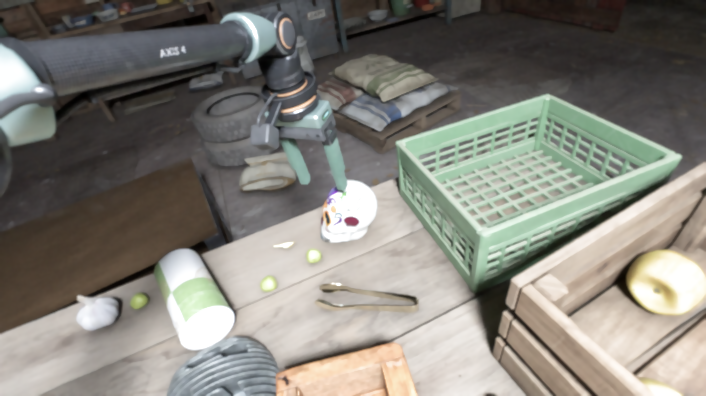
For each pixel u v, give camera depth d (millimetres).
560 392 325
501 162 727
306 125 431
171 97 3617
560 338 294
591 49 3051
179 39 252
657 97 2273
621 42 3081
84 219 1382
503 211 623
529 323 328
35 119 166
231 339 468
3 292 1125
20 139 164
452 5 4222
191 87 3596
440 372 427
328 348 473
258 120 368
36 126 168
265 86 434
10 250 1297
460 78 2949
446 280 529
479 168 723
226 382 401
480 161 711
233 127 2159
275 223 1851
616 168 1791
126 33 223
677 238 495
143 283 616
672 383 371
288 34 362
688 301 388
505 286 506
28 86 162
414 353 450
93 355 517
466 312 484
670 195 384
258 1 3333
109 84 214
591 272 401
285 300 544
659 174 488
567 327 283
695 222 465
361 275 560
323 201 1935
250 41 319
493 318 471
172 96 3638
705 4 3573
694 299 388
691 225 471
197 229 1228
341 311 515
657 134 1964
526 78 2772
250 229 1843
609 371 256
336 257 598
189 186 1454
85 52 194
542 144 726
